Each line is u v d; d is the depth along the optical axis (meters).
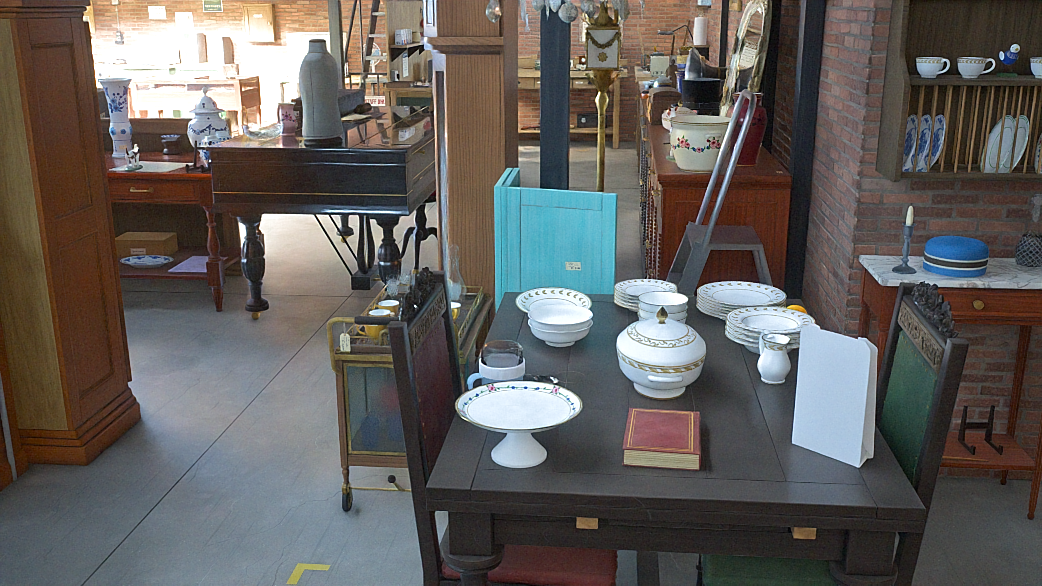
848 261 3.317
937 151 2.979
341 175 4.854
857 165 3.236
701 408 2.194
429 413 2.129
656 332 2.228
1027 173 2.978
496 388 2.035
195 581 2.874
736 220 3.933
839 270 3.463
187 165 5.175
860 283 3.326
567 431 2.079
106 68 10.239
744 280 3.997
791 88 4.524
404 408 1.991
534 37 11.619
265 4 11.699
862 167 3.219
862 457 1.913
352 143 4.967
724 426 2.101
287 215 7.797
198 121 5.598
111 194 5.234
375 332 3.173
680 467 1.908
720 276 4.002
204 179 5.136
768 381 2.334
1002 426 3.414
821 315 3.729
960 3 3.038
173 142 5.741
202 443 3.773
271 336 4.978
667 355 2.168
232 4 11.853
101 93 6.056
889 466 1.918
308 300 5.577
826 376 1.928
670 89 5.452
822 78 3.835
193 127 5.598
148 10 11.968
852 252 3.296
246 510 3.274
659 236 3.985
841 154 3.476
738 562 2.092
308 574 2.907
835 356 1.905
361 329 3.292
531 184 9.092
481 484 1.851
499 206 3.209
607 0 11.342
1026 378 3.360
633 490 1.826
